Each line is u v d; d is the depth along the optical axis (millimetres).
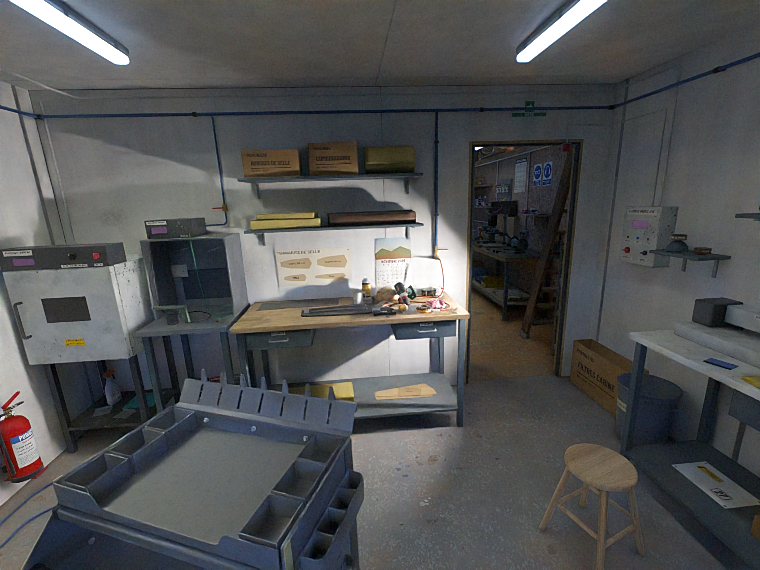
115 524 828
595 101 2822
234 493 897
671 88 2342
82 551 951
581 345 3112
